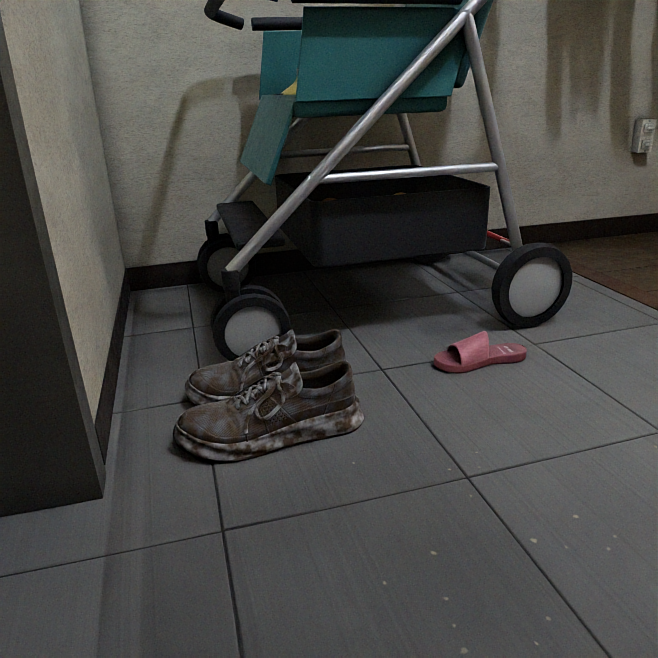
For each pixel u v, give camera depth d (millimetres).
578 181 1604
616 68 1499
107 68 1179
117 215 1301
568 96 1493
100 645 489
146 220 1323
